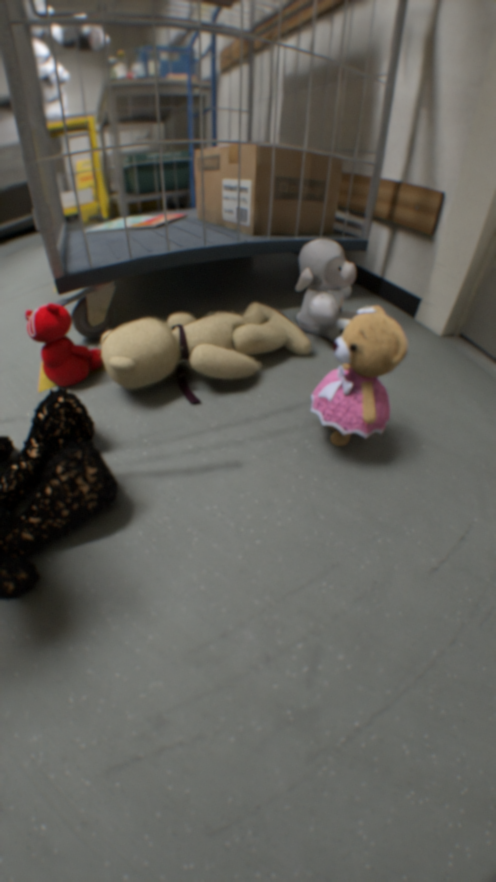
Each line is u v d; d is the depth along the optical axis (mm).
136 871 91
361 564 299
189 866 98
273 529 330
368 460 396
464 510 337
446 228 515
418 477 376
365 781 146
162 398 475
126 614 260
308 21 420
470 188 410
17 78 182
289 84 644
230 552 311
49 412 328
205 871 96
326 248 489
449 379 537
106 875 86
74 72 1374
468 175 397
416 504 347
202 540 320
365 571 293
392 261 717
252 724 193
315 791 145
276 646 244
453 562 290
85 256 525
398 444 416
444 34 240
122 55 711
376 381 356
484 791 115
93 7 987
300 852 106
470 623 238
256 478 377
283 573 295
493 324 578
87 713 187
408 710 188
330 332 591
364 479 375
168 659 233
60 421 345
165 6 853
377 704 197
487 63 225
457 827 99
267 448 409
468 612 247
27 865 79
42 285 920
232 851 109
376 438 424
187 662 232
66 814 116
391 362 285
